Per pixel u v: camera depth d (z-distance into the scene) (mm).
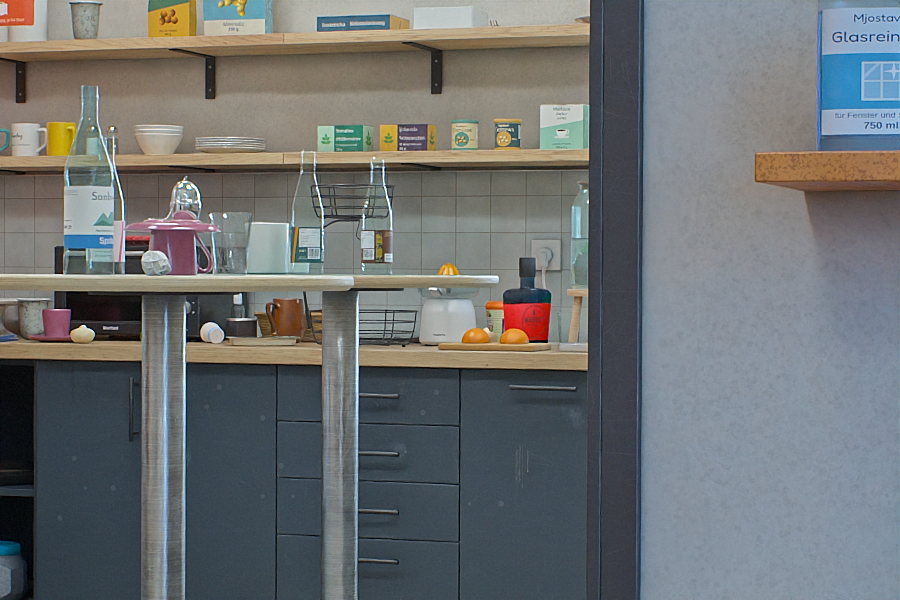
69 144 6312
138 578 5820
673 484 1856
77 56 6385
